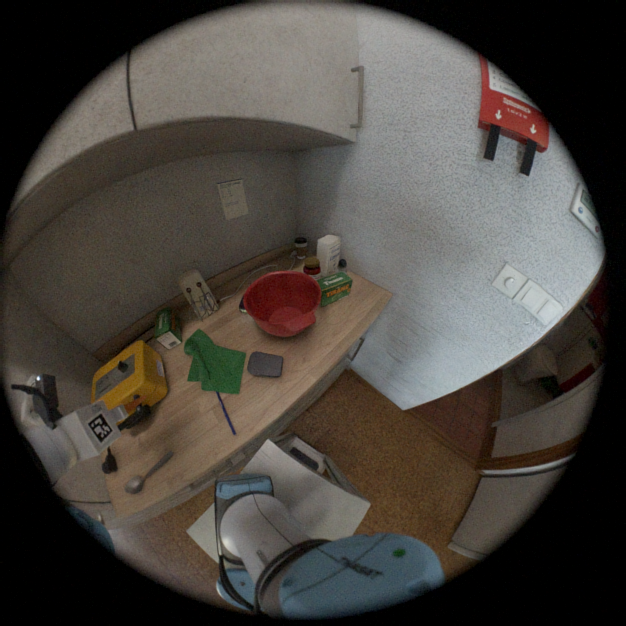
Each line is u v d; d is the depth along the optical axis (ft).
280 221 2.324
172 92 0.227
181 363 1.267
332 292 1.658
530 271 0.544
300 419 3.217
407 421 2.901
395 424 2.907
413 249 1.413
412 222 1.269
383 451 2.518
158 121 0.296
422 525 1.073
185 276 1.335
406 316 1.905
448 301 1.346
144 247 1.197
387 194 1.292
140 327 1.488
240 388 1.132
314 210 2.152
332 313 1.685
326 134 0.961
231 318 1.679
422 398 2.295
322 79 0.525
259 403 1.052
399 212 1.313
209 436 0.848
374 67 0.441
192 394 1.065
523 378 2.455
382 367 2.848
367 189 1.414
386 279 1.888
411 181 1.041
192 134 0.552
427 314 1.633
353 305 1.761
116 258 1.006
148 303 1.503
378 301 1.796
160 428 0.820
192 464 0.683
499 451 1.349
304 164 1.754
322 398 3.563
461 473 1.622
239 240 2.035
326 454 2.626
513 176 0.362
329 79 0.540
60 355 0.551
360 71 0.483
